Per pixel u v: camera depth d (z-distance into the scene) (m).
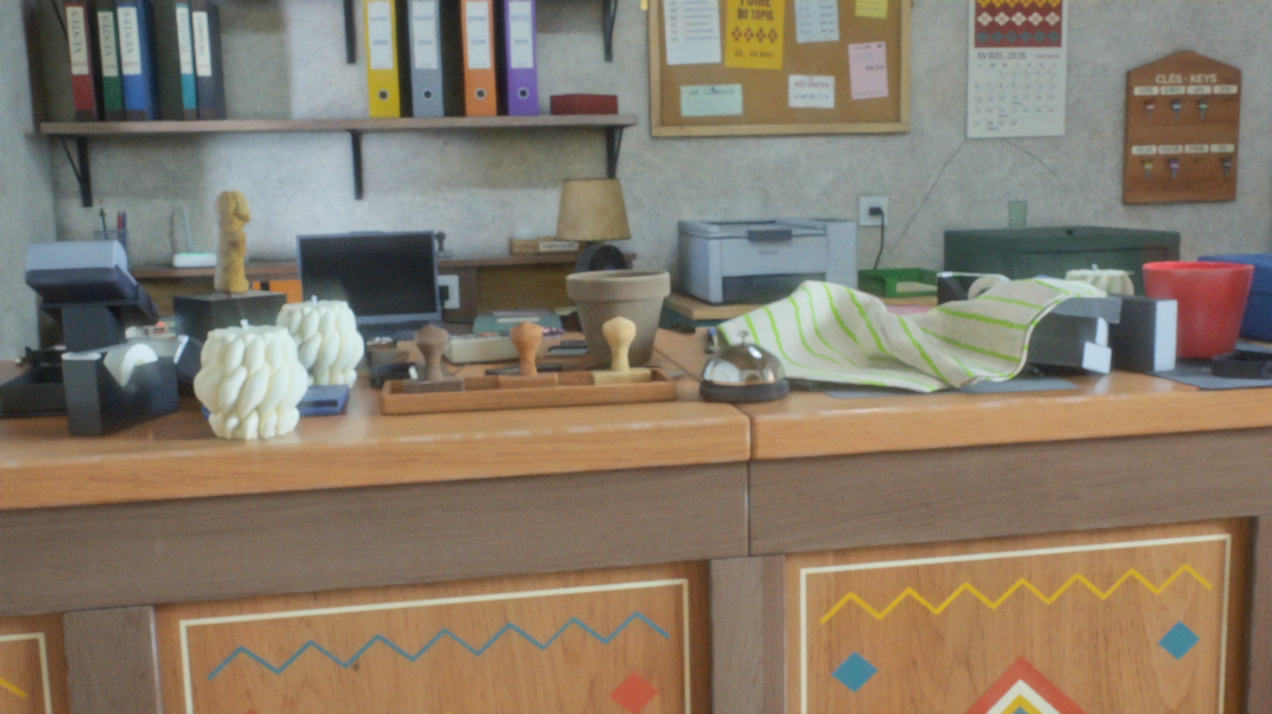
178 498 1.023
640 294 1.345
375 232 3.062
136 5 2.937
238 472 1.015
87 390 1.066
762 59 3.448
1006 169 3.639
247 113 3.239
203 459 1.008
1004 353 1.198
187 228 3.200
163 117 3.203
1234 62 3.720
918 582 1.172
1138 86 3.652
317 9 3.234
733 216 3.510
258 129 2.990
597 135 3.409
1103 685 1.223
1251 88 3.742
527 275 3.404
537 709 1.121
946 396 1.160
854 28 3.484
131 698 1.041
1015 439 1.137
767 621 1.135
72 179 3.184
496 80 3.340
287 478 1.023
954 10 3.542
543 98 3.369
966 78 3.578
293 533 1.044
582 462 1.066
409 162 3.330
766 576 1.128
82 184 3.139
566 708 1.126
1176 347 1.329
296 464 1.022
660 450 1.077
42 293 1.291
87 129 2.921
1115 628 1.217
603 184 3.047
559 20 3.348
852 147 3.545
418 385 1.161
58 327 3.155
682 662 1.140
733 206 3.506
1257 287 1.449
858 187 3.565
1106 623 1.214
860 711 1.180
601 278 1.343
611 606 1.120
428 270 3.082
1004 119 3.608
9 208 2.816
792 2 3.442
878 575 1.163
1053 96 3.625
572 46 3.364
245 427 1.035
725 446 1.087
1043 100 3.621
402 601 1.085
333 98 3.272
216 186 3.251
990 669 1.198
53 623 1.034
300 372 1.058
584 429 1.063
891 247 3.608
